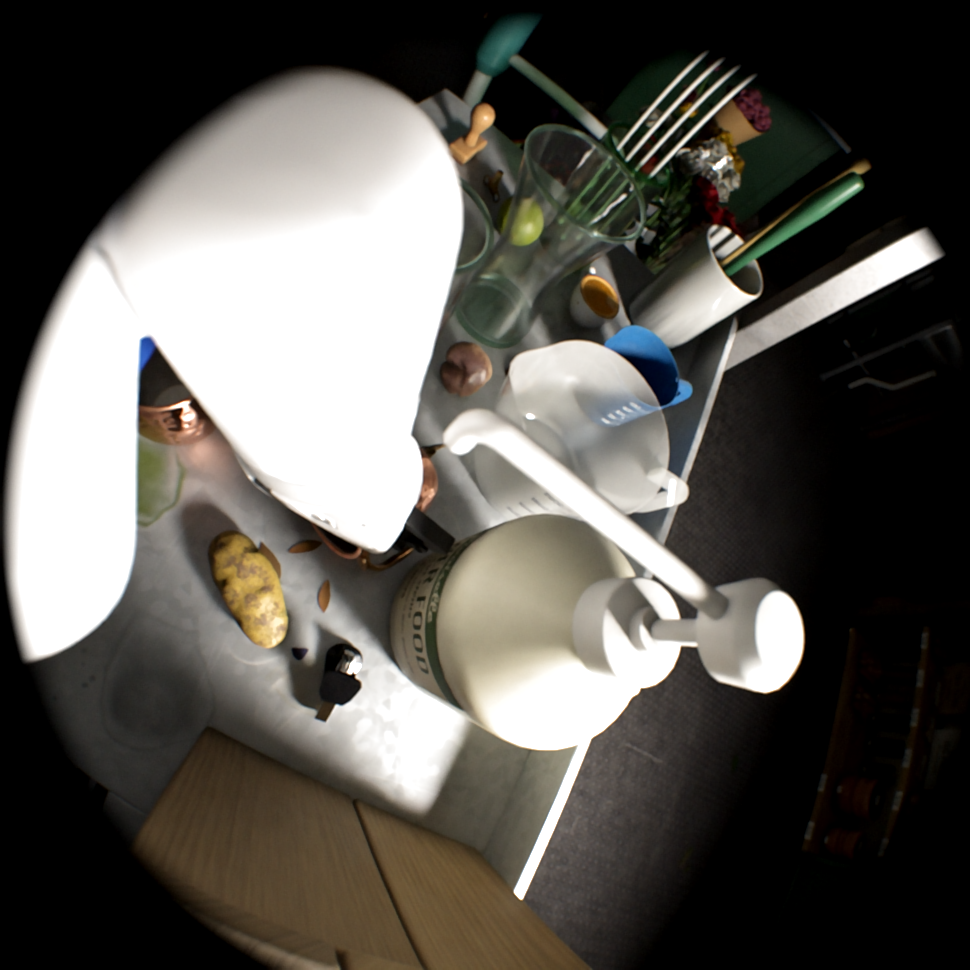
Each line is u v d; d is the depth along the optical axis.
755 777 1.802
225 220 0.062
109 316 0.078
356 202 0.070
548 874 1.305
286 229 0.065
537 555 0.266
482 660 0.249
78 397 0.069
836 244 3.575
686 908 1.519
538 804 0.394
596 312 0.555
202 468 0.364
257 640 0.338
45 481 0.061
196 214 0.061
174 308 0.067
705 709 1.729
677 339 0.625
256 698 0.352
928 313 2.231
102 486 0.074
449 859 0.336
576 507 0.141
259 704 0.352
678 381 0.536
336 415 0.107
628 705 1.560
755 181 2.199
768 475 2.224
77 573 0.068
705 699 1.738
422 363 0.120
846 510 2.581
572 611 0.241
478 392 0.505
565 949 0.256
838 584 2.381
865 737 2.063
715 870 1.615
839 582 2.391
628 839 1.459
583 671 0.240
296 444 0.119
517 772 0.443
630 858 1.449
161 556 0.338
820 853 1.758
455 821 0.405
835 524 2.480
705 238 0.515
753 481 2.150
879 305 2.771
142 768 0.301
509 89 1.919
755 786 1.794
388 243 0.073
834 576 2.373
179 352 0.080
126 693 0.307
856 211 3.472
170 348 0.081
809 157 1.943
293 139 0.068
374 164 0.072
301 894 0.179
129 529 0.085
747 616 0.154
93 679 0.297
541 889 1.285
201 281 0.064
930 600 3.084
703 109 2.008
